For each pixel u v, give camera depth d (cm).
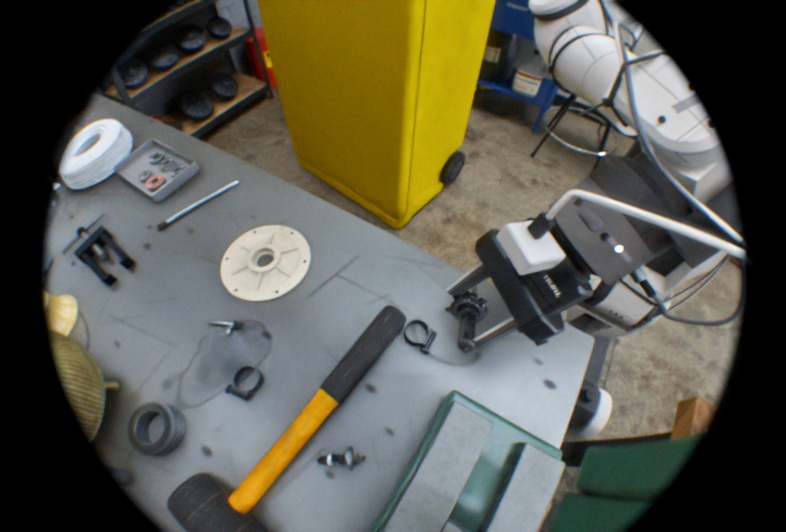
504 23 161.2
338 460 29.7
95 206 48.5
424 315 39.2
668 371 122.2
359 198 161.6
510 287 27.6
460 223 162.5
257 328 37.9
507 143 198.8
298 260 42.6
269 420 32.4
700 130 15.4
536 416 33.1
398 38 83.3
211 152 55.3
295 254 43.2
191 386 33.9
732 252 11.7
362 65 99.1
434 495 24.7
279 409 33.1
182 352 35.9
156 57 145.0
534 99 191.2
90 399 26.0
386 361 36.1
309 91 127.7
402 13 76.8
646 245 20.5
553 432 32.1
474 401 30.9
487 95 228.8
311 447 31.2
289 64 123.4
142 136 58.7
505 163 188.2
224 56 210.1
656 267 63.6
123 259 40.6
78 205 48.7
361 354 33.6
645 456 6.5
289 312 39.1
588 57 26.6
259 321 38.3
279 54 122.9
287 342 37.0
